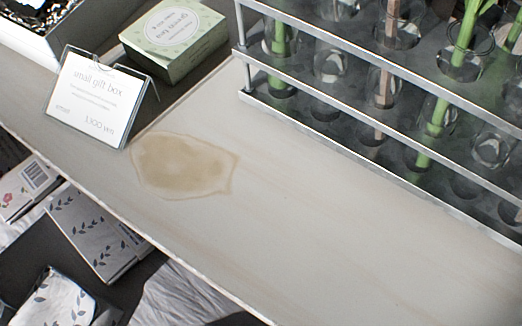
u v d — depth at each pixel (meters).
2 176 0.643
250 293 0.372
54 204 0.604
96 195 0.419
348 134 0.427
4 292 0.570
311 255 0.385
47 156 0.442
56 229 0.615
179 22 0.475
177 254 0.390
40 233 0.612
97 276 0.581
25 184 0.635
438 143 0.347
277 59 0.392
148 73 0.487
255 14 0.523
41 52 0.465
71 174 0.431
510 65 0.297
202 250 0.391
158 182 0.423
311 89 0.378
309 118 0.437
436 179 0.401
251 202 0.411
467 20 0.270
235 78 0.478
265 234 0.396
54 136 0.453
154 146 0.442
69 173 0.432
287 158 0.431
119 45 0.509
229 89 0.472
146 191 0.420
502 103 0.281
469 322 0.351
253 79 0.462
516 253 0.376
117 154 0.440
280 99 0.448
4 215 0.612
